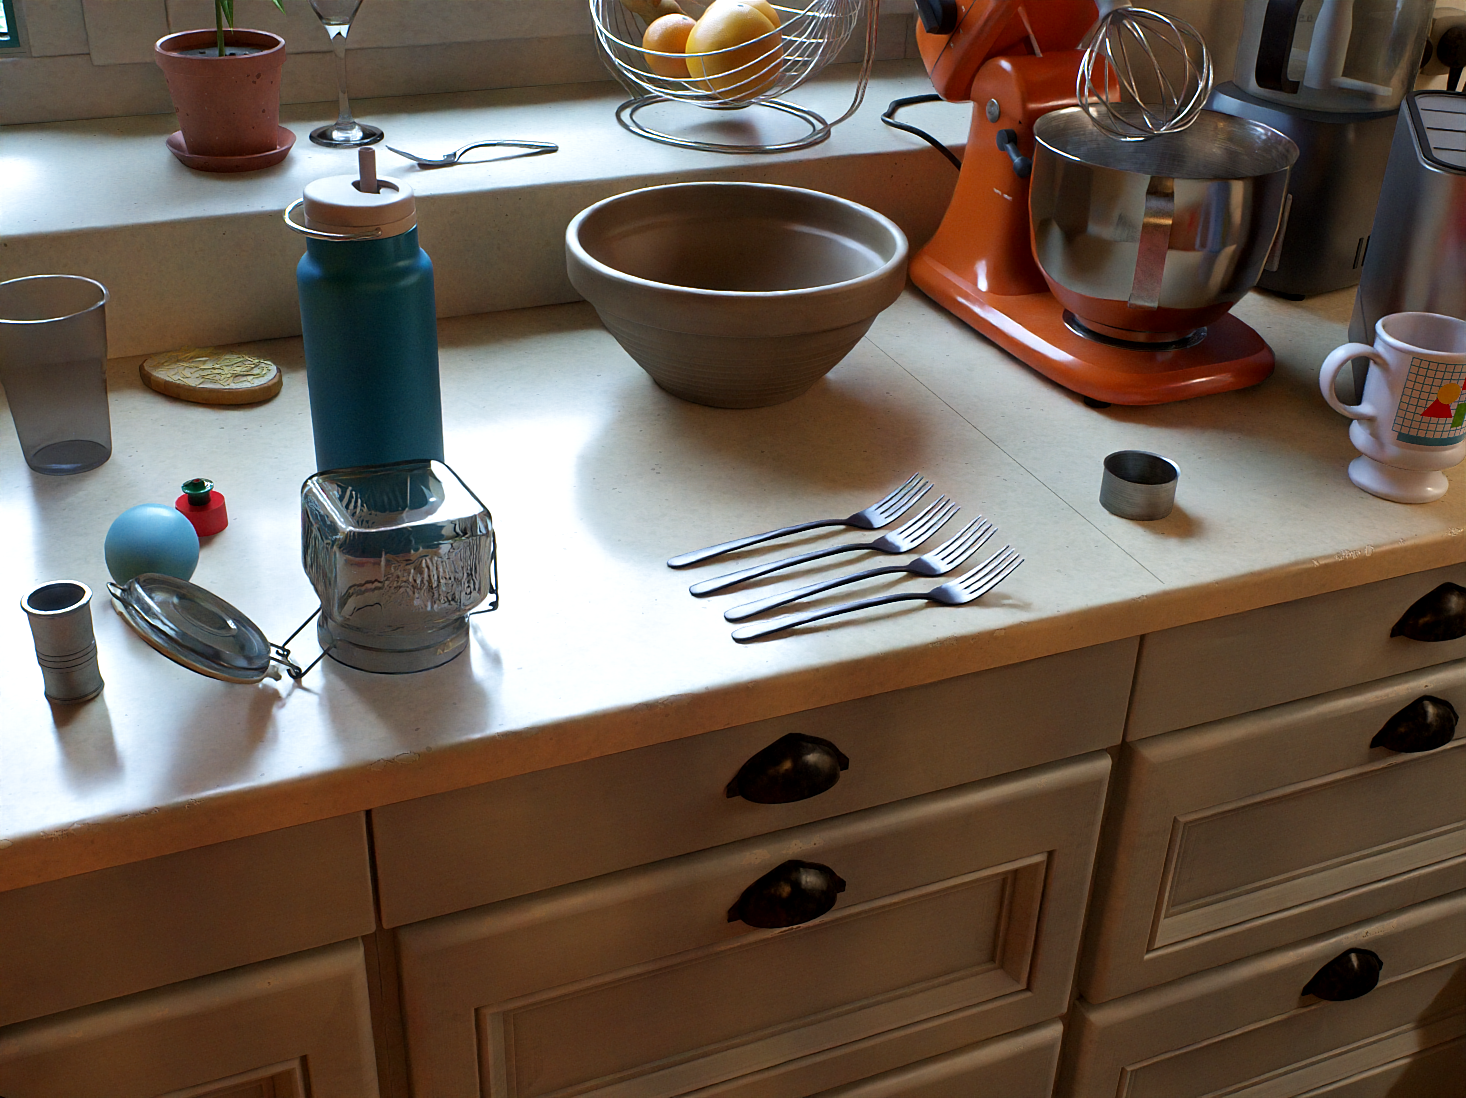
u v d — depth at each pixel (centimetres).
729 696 104.6
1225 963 145.4
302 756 96.7
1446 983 162.7
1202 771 128.8
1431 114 142.2
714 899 114.2
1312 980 149.1
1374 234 149.9
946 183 167.9
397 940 106.7
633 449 132.1
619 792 107.5
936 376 146.4
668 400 140.2
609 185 153.5
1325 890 143.9
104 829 91.4
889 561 118.3
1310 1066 159.4
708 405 139.2
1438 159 129.4
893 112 175.2
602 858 109.7
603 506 123.9
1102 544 121.5
